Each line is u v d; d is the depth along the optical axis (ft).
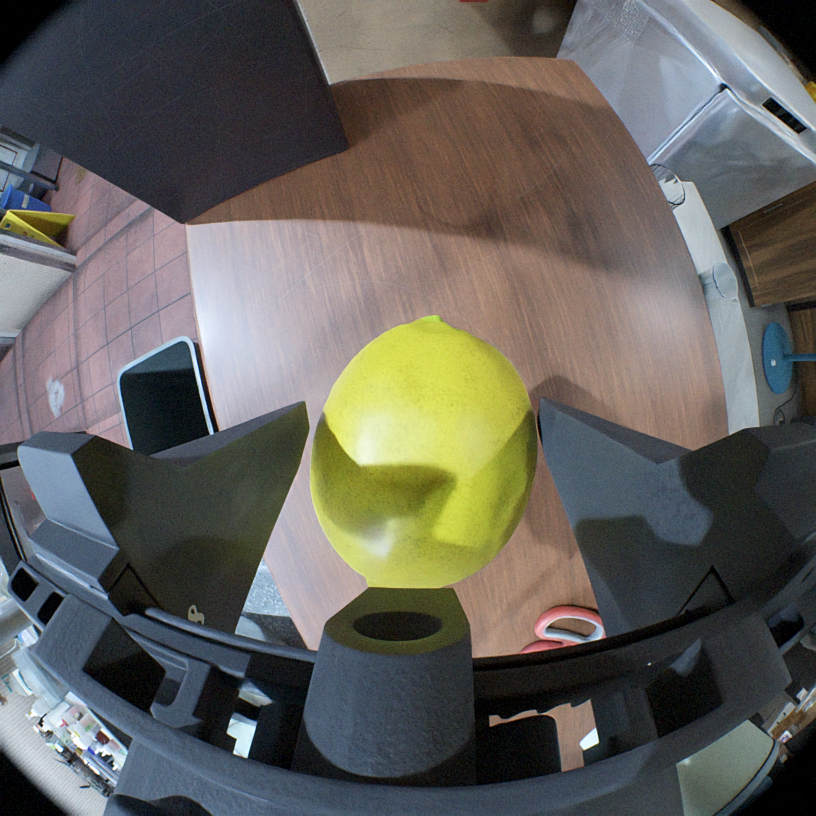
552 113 0.644
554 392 0.698
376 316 0.714
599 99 0.623
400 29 2.234
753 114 0.688
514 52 2.706
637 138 1.931
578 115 0.637
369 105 0.678
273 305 0.728
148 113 0.323
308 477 0.746
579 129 0.642
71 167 4.060
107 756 1.644
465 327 0.703
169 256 3.964
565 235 0.672
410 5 1.843
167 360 2.532
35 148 2.984
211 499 0.211
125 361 4.115
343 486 0.300
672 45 0.815
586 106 0.631
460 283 0.698
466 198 0.683
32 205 3.440
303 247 0.715
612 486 0.213
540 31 2.219
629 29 1.037
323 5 1.647
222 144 0.508
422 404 0.290
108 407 4.193
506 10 1.901
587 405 0.695
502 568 0.730
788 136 0.637
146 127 0.352
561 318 0.687
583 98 0.628
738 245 3.039
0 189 2.623
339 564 0.756
